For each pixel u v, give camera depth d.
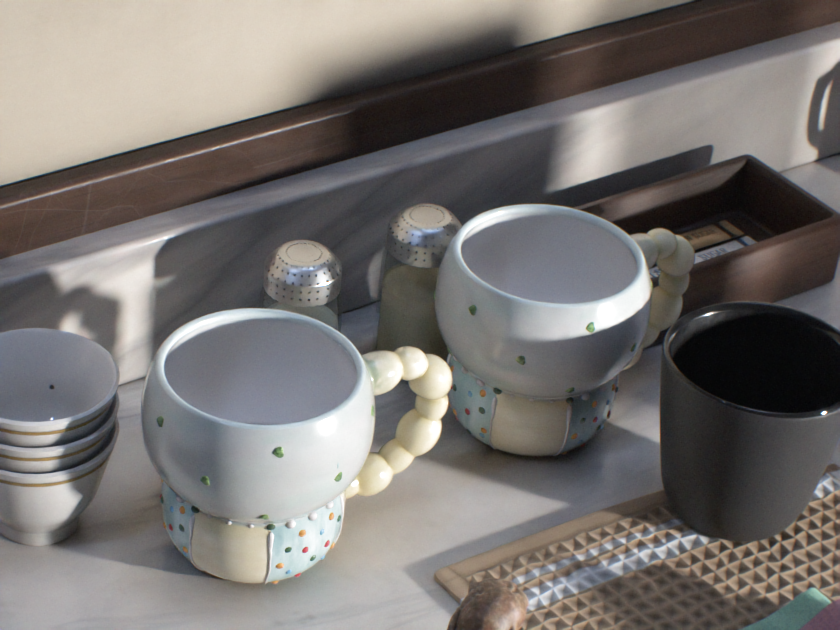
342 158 1.123
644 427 1.093
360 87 1.123
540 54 1.164
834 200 1.278
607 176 1.214
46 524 0.982
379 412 1.091
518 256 1.089
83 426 0.950
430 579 0.994
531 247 1.087
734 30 1.236
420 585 0.990
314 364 0.999
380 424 1.084
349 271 1.143
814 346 1.018
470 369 1.037
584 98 1.190
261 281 1.112
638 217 1.202
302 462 0.924
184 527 0.968
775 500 0.992
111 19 1.016
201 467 0.928
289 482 0.927
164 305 1.084
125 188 1.055
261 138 1.086
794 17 1.259
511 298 1.003
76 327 1.060
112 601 0.971
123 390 1.095
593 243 1.075
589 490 1.051
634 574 0.999
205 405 1.005
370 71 1.121
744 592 0.993
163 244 1.063
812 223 1.200
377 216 1.133
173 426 0.930
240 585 0.984
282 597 0.979
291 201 1.094
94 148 1.050
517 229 1.079
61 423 0.940
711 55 1.237
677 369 0.978
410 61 1.133
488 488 1.048
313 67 1.099
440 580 0.989
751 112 1.254
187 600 0.974
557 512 1.036
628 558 1.008
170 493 0.973
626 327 1.016
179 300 1.088
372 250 1.144
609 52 1.190
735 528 1.006
